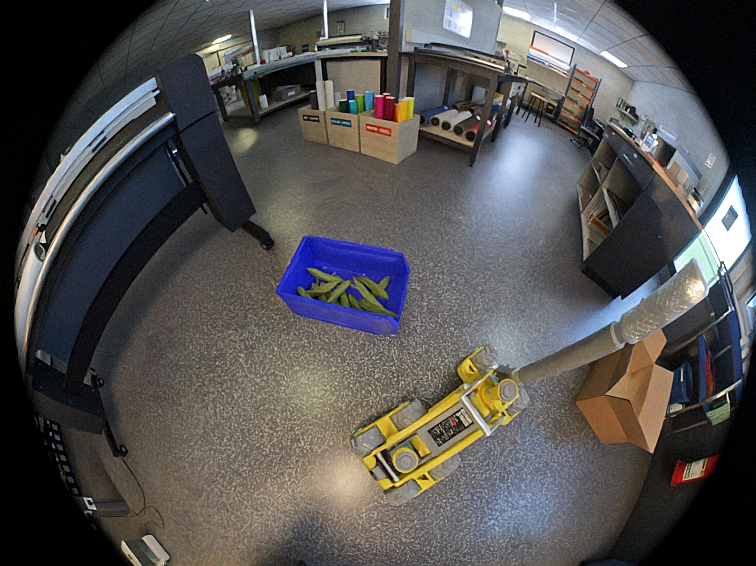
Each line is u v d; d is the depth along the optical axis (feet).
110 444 1.283
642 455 1.734
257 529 1.690
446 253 3.965
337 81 5.187
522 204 4.890
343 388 2.854
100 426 1.292
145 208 2.233
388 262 3.327
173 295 3.407
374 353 3.098
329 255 3.478
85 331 1.295
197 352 2.923
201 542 1.216
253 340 3.103
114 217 1.671
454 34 4.198
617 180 3.105
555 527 1.567
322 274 3.456
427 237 4.132
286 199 4.651
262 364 2.940
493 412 2.259
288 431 2.523
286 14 8.694
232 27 6.773
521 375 1.947
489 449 2.443
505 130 7.838
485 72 3.176
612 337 0.910
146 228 2.136
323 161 5.463
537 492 2.008
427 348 3.147
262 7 4.975
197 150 2.087
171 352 2.858
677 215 1.322
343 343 3.152
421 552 1.688
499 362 3.044
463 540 1.752
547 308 3.488
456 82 6.696
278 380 2.849
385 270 3.522
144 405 2.273
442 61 3.440
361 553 1.678
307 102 9.122
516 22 6.357
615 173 3.034
